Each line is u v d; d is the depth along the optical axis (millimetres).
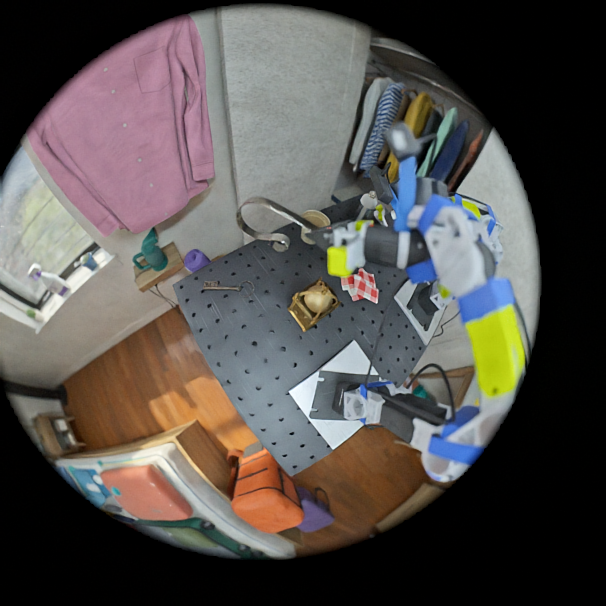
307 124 550
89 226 468
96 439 671
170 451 529
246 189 744
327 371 365
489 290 51
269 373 386
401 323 425
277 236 309
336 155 776
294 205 1022
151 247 652
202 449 704
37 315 418
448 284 94
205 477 494
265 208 926
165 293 1162
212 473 561
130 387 1011
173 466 450
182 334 1238
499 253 122
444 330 663
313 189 969
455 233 116
